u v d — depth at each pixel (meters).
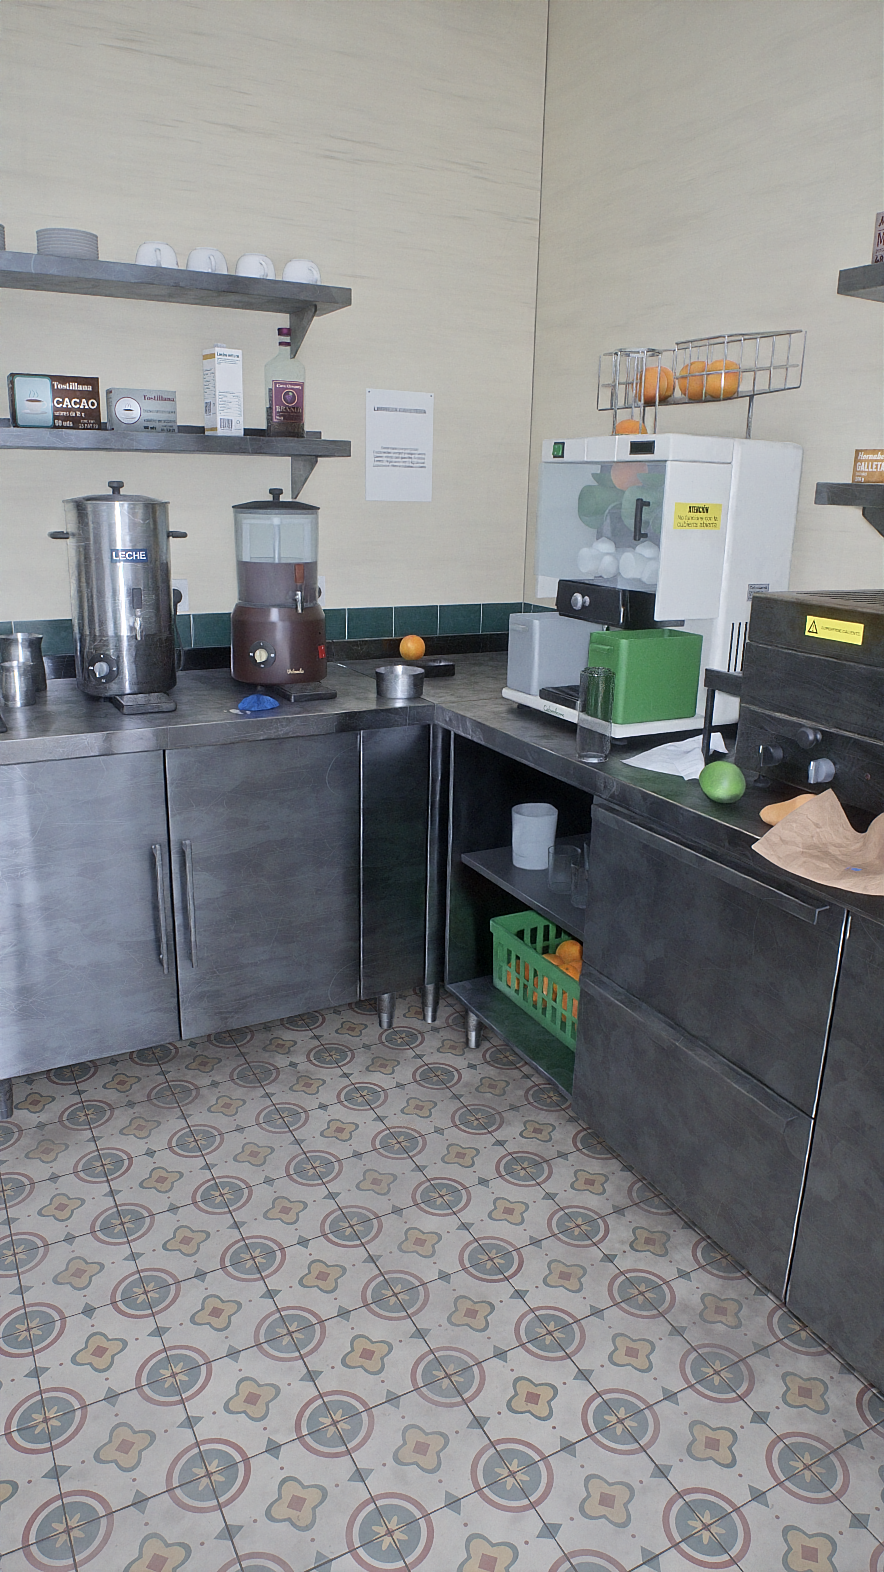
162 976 2.258
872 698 1.505
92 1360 1.635
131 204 2.373
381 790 2.402
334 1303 1.774
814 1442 1.519
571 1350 1.686
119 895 2.162
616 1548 1.355
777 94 2.085
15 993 2.109
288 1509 1.399
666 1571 1.324
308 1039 2.636
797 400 2.147
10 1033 2.126
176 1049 2.569
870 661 1.501
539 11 2.709
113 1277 1.815
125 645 2.266
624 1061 1.907
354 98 2.546
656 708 2.034
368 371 2.758
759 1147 1.606
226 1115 2.305
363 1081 2.455
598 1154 2.203
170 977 2.268
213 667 2.750
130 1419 1.531
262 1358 1.653
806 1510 1.410
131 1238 1.913
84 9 2.217
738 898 1.588
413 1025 2.720
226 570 2.719
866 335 1.975
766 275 2.177
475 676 2.738
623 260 2.582
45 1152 2.153
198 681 2.574
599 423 2.750
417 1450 1.497
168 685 2.366
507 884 2.324
